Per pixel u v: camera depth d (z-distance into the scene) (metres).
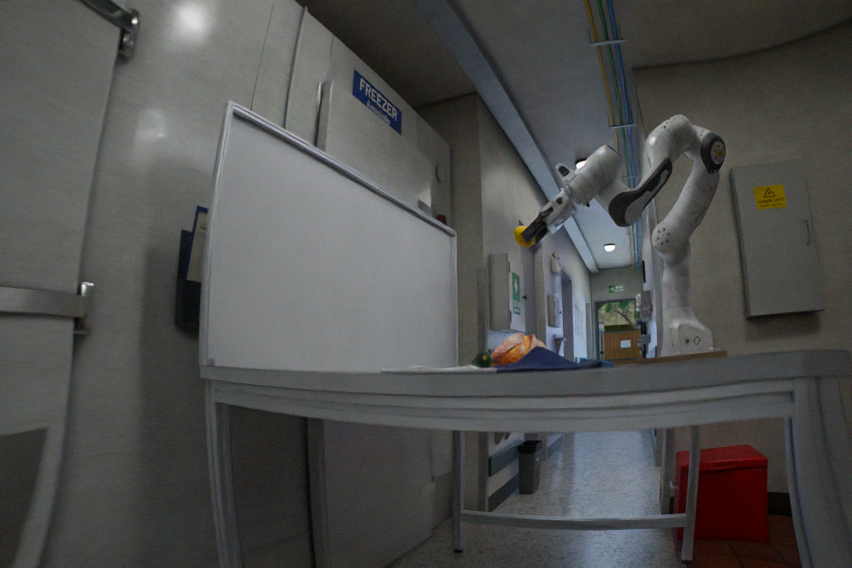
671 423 0.528
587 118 3.461
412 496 2.227
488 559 2.055
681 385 0.520
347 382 0.776
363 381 0.760
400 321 1.919
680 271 1.325
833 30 2.131
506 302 3.018
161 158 1.113
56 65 0.789
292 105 1.692
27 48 0.758
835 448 0.420
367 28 2.452
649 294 4.853
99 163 0.915
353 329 1.625
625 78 2.835
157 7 1.058
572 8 2.215
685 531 1.630
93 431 0.862
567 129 3.673
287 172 1.358
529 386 0.624
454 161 3.191
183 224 1.203
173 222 1.166
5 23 0.742
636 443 4.863
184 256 1.202
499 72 2.930
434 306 2.209
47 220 0.757
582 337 7.564
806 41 2.175
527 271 4.546
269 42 1.547
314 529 1.594
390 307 1.857
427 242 2.190
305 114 1.769
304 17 1.715
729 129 2.344
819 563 0.419
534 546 2.181
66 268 0.786
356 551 1.743
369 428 1.938
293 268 1.367
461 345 2.998
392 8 2.287
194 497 1.130
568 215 1.253
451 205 3.158
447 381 0.686
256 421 1.434
